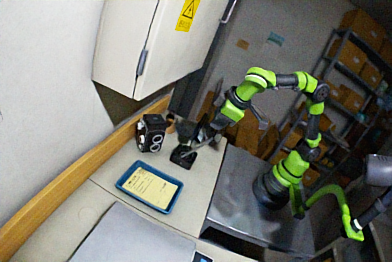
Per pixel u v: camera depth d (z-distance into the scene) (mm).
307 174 2066
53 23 207
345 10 1368
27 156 265
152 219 472
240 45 1976
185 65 548
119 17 287
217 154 839
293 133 1893
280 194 636
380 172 192
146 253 348
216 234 1031
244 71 2106
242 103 432
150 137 626
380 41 1109
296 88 403
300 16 1608
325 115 1916
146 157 666
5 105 184
